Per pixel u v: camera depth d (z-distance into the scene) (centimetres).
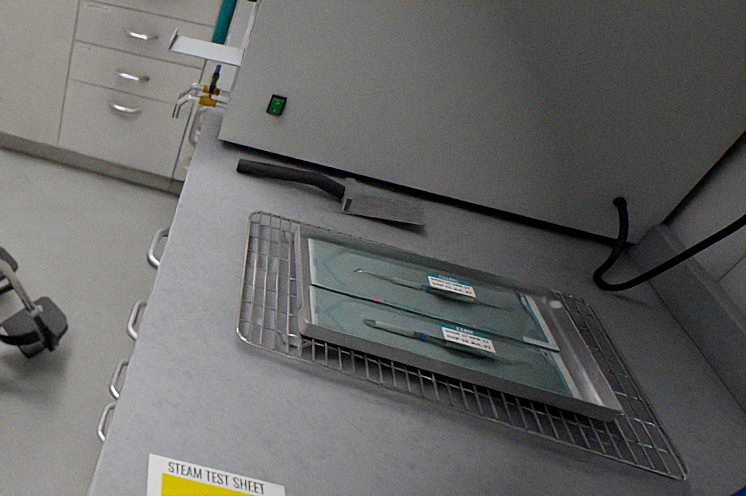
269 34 84.5
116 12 219.6
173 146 240.6
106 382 173.5
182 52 91.1
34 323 170.3
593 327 70.7
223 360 60.2
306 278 68.8
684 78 72.0
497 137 82.0
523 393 57.6
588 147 79.1
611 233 83.8
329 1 79.9
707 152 75.2
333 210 85.1
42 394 167.7
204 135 99.4
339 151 90.0
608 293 76.5
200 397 56.2
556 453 55.6
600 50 73.2
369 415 56.7
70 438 157.6
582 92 76.1
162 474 49.3
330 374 60.3
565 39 73.7
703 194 77.7
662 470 55.3
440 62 79.5
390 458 53.1
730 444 58.7
